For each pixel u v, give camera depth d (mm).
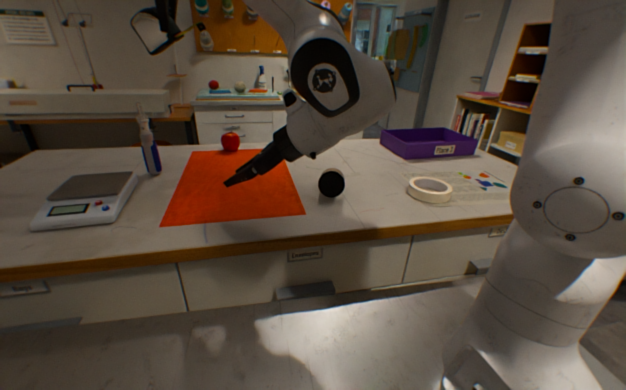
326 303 542
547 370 328
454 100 3163
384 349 462
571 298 292
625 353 1332
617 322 1488
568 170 206
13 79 2182
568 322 303
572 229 210
